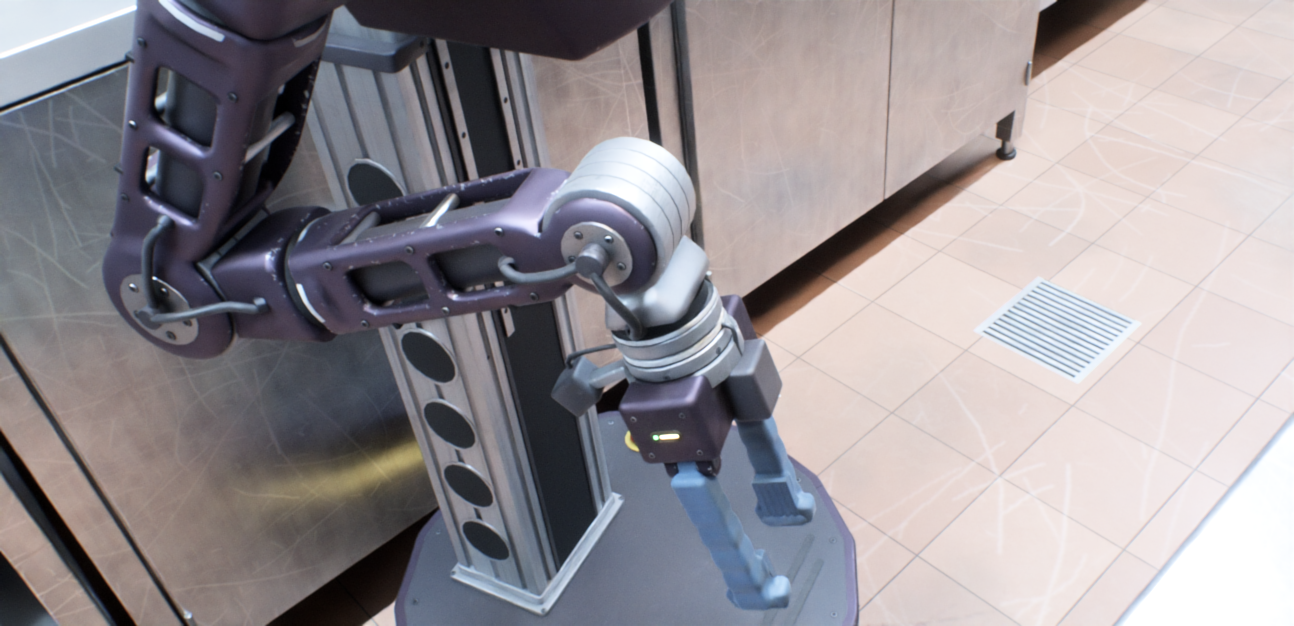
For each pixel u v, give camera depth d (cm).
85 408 105.1
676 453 59.0
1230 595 39.1
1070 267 196.5
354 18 70.5
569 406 64.5
